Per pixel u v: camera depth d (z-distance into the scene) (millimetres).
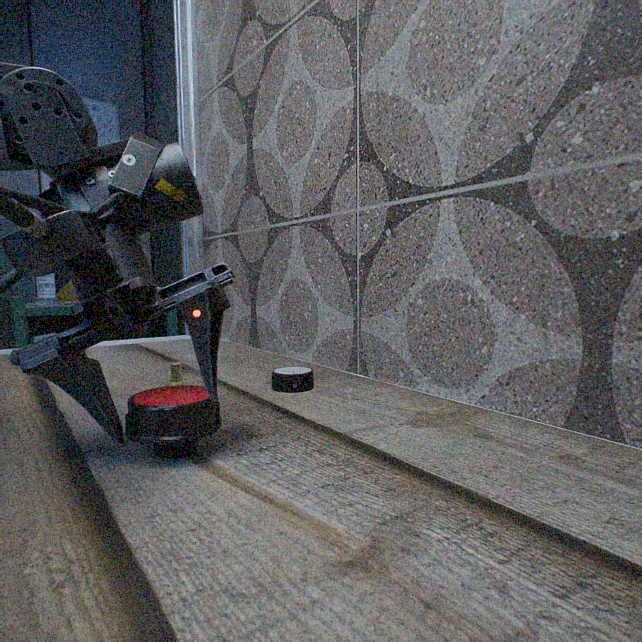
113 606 189
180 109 1042
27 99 328
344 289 659
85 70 2022
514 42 428
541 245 419
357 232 628
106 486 299
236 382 592
